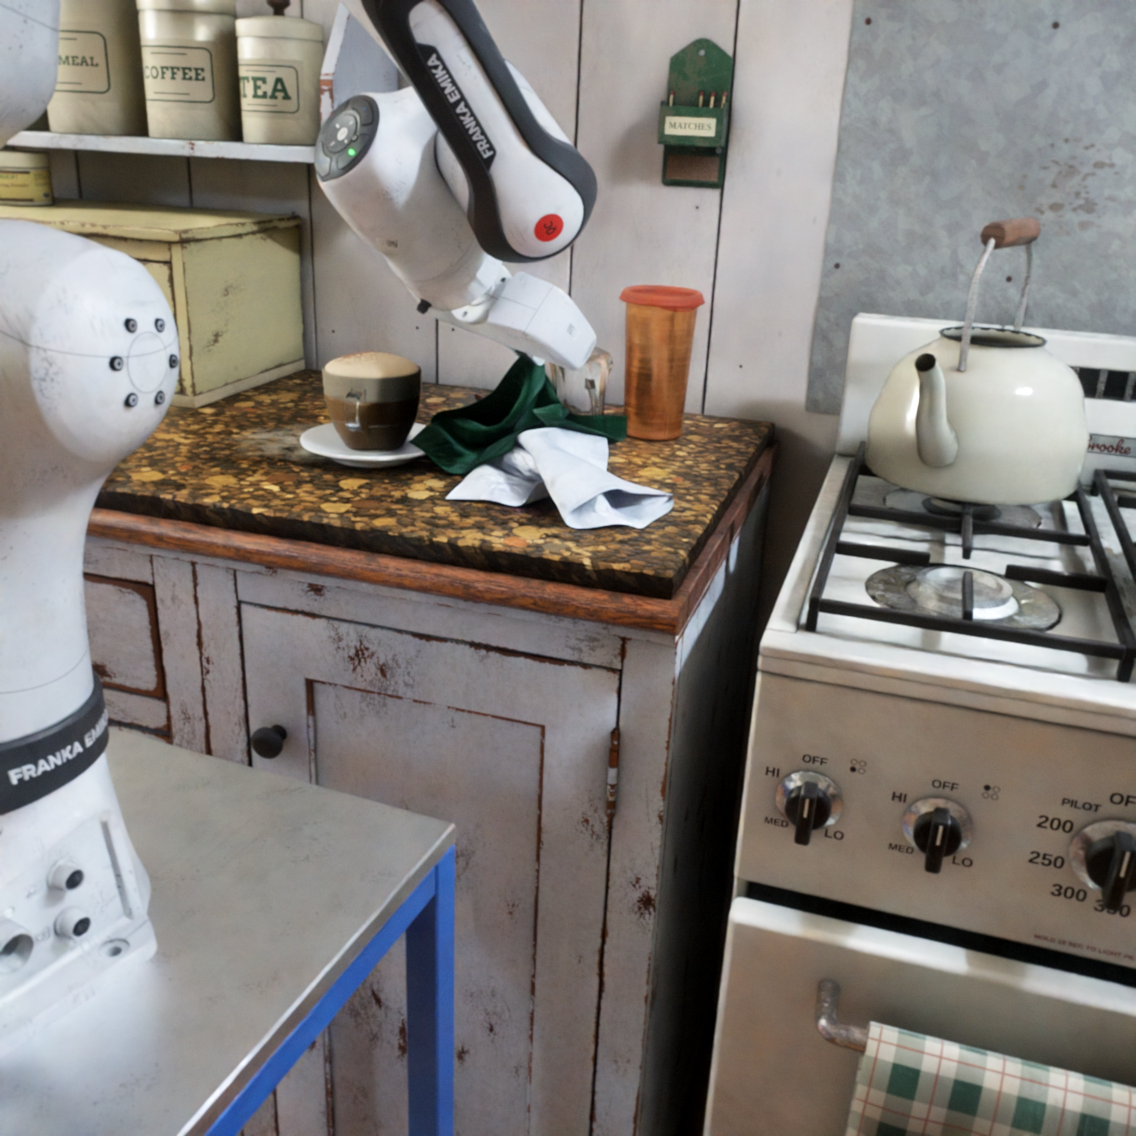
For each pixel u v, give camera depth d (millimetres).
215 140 1350
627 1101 1116
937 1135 779
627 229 1348
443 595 946
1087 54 1144
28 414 471
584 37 1288
